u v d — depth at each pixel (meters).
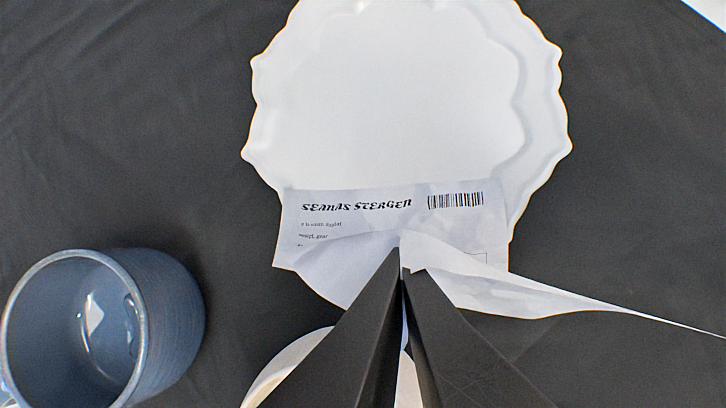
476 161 0.249
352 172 0.262
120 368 0.264
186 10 0.311
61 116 0.318
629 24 0.252
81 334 0.267
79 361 0.260
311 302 0.264
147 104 0.305
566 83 0.254
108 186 0.302
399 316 0.095
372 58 0.270
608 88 0.249
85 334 0.268
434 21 0.266
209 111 0.295
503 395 0.056
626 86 0.247
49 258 0.222
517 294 0.175
